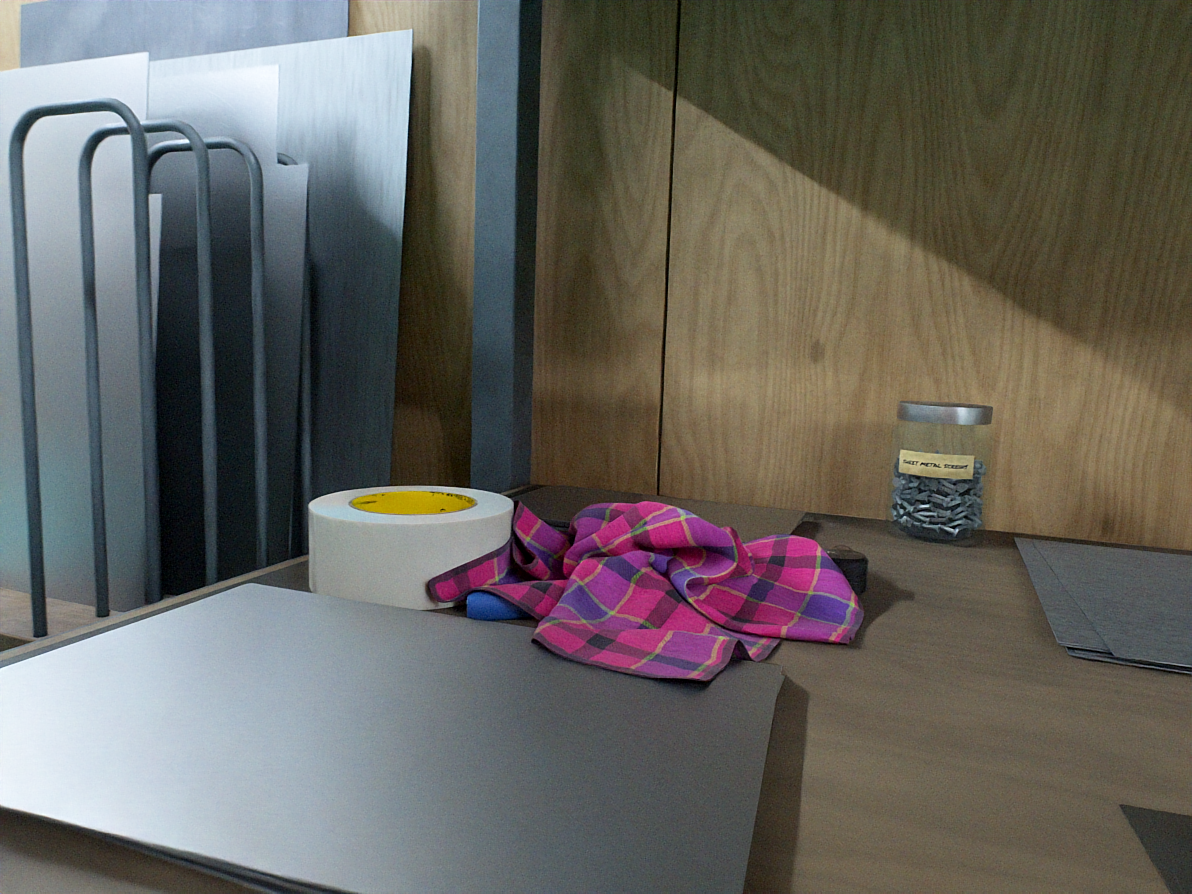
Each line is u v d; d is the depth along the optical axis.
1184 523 0.711
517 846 0.233
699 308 0.845
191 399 0.958
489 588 0.448
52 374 0.943
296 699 0.323
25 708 0.308
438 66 0.925
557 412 0.916
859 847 0.255
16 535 0.969
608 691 0.341
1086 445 0.732
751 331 0.829
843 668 0.400
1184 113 0.681
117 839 0.244
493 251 0.844
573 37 0.864
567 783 0.268
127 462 0.902
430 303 0.960
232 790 0.257
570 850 0.232
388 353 0.939
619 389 0.886
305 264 0.914
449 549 0.466
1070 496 0.740
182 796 0.253
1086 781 0.300
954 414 0.655
